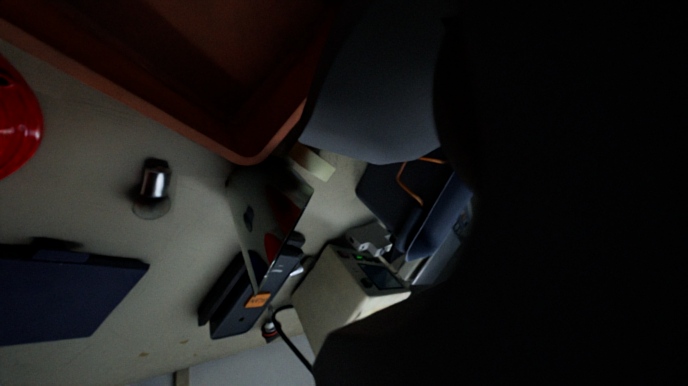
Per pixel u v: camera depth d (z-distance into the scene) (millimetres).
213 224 206
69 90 117
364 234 370
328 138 85
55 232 138
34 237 133
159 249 185
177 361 256
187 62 139
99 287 157
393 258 485
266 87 176
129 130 139
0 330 133
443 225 308
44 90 112
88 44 94
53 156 124
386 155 106
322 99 62
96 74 78
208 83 151
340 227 352
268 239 116
